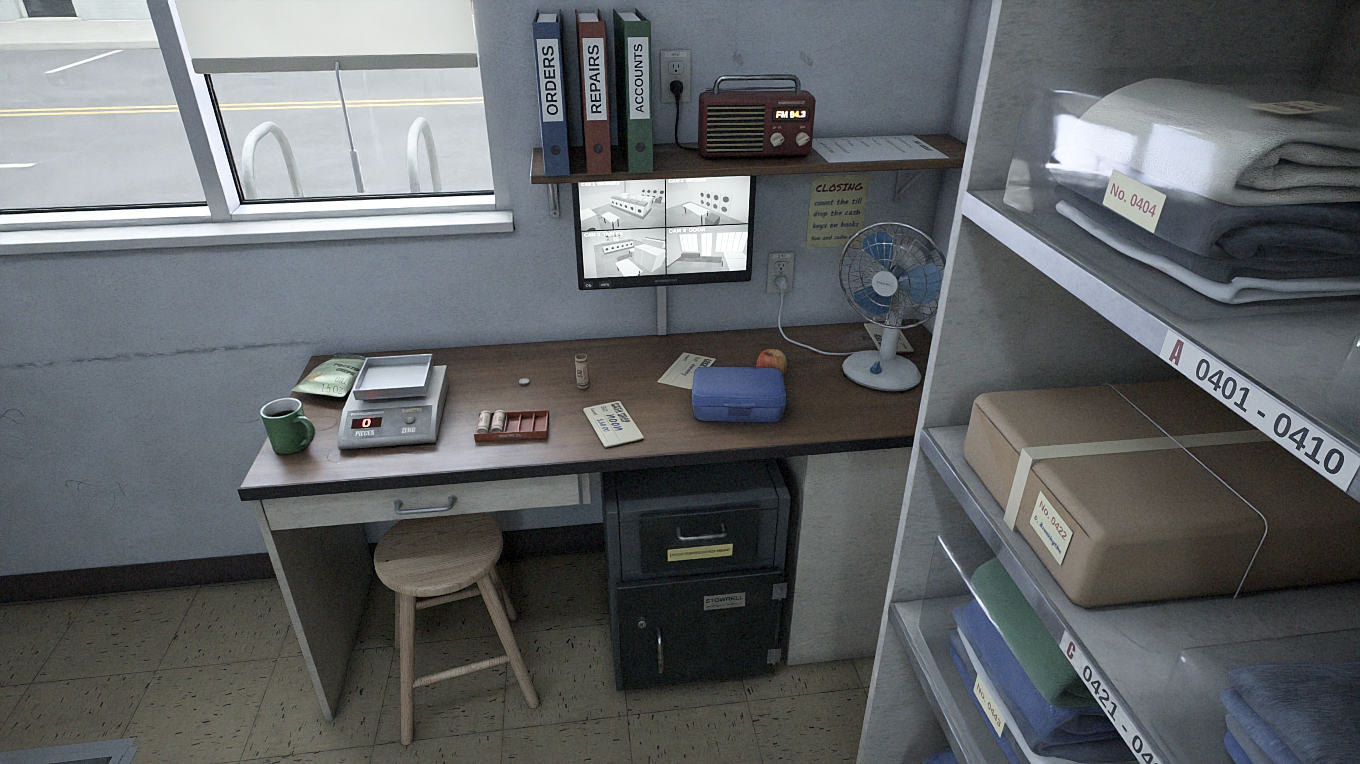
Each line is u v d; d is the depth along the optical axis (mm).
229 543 2325
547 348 2099
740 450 1707
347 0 1726
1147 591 873
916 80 1926
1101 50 950
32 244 1820
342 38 1761
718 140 1752
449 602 2321
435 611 2291
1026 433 987
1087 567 852
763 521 1835
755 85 1881
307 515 1656
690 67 1836
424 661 2138
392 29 1766
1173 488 892
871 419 1804
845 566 1969
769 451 1718
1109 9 928
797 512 1905
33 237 1849
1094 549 838
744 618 1953
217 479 2214
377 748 1915
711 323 2180
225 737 1940
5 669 2115
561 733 1950
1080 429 995
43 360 1979
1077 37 939
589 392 1905
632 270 1939
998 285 1093
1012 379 1176
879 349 2080
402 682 1867
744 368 1854
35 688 2063
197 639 2202
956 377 1160
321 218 1965
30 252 1828
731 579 1882
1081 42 942
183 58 1759
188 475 2195
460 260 1996
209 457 2176
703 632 1958
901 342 2113
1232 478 908
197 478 2203
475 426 1779
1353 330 674
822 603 2023
